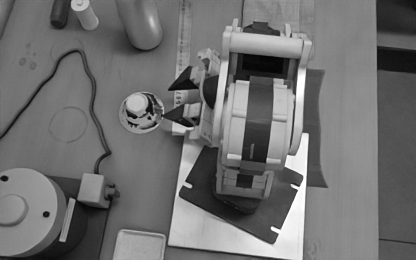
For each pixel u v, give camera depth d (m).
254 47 0.351
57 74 0.770
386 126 1.700
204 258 0.658
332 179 0.703
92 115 0.735
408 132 1.692
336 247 0.665
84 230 0.653
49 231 0.519
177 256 0.659
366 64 0.780
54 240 0.548
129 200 0.690
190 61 0.781
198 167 0.687
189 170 0.694
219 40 0.797
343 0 0.830
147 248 0.661
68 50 0.780
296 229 0.661
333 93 0.759
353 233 0.673
